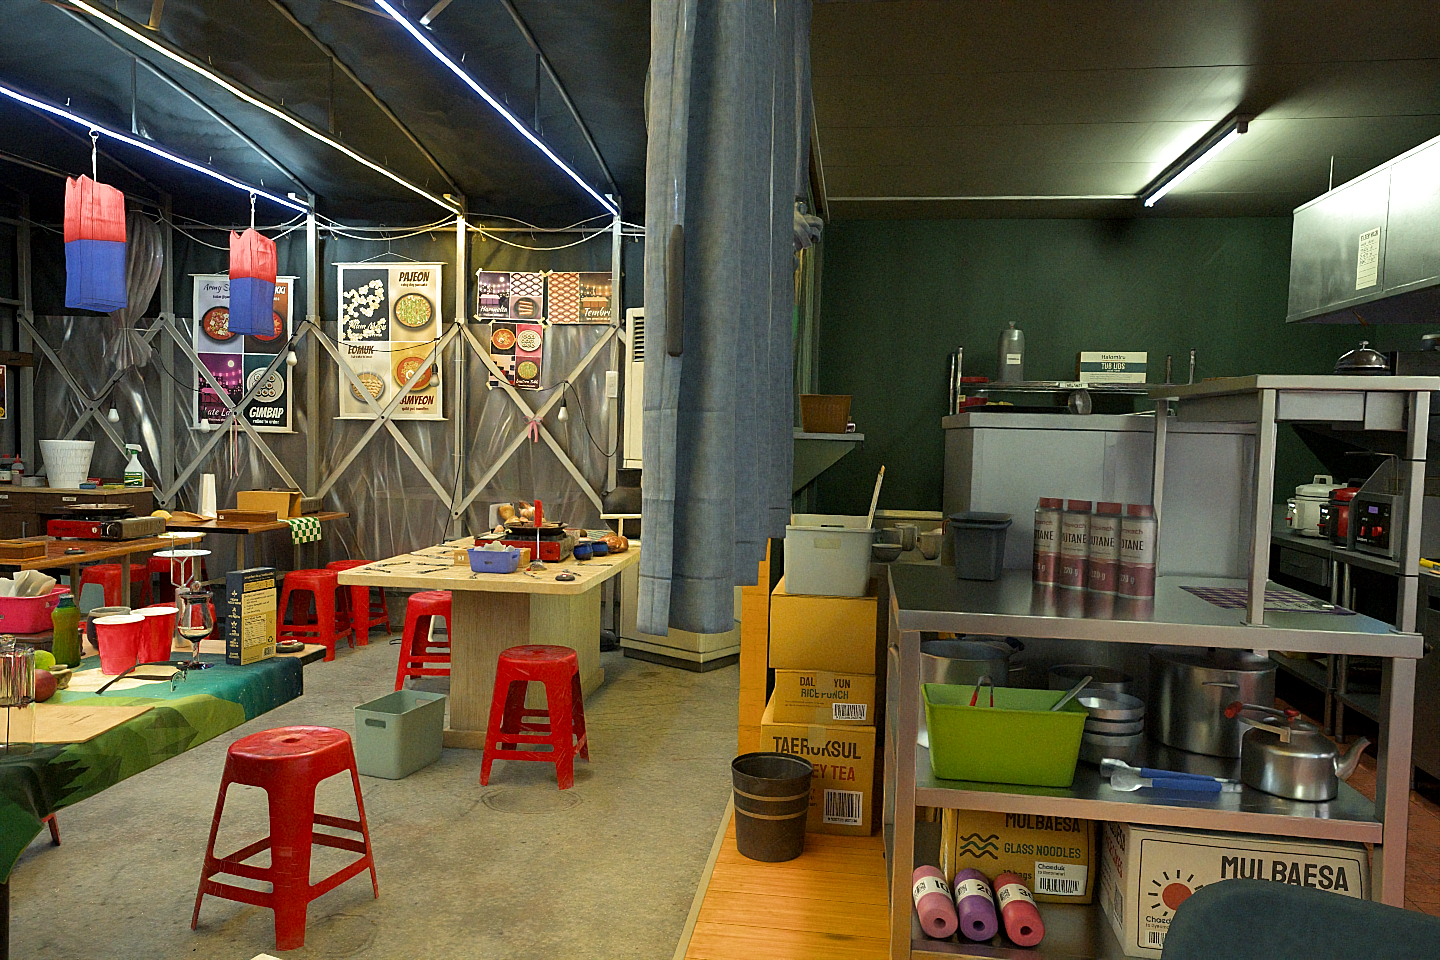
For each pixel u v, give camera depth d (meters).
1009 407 2.642
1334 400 1.801
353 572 3.792
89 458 6.228
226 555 6.816
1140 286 5.641
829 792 2.671
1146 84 3.513
